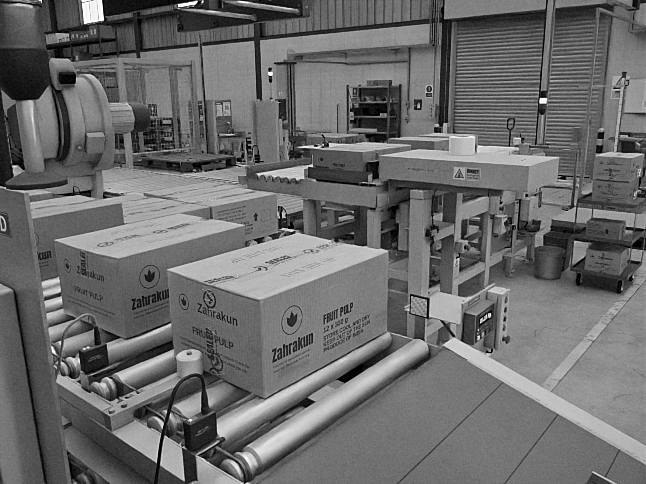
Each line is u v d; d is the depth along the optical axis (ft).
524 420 3.584
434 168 10.562
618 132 27.753
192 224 5.290
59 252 4.740
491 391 3.796
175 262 4.631
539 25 37.036
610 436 3.624
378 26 44.905
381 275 4.258
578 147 26.685
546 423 3.599
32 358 2.352
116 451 3.618
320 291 3.727
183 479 2.831
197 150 33.455
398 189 11.799
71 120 12.370
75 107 12.385
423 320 4.310
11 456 2.408
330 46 48.250
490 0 37.317
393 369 3.924
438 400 3.602
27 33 2.036
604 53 34.925
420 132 44.459
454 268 12.294
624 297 15.880
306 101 51.164
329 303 3.818
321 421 3.342
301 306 3.606
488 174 9.912
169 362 4.075
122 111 13.805
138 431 3.242
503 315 8.606
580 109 36.582
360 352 4.180
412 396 3.589
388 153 12.151
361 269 4.050
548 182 10.312
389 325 14.241
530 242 18.734
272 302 3.403
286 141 34.525
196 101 32.848
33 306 2.232
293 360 3.630
